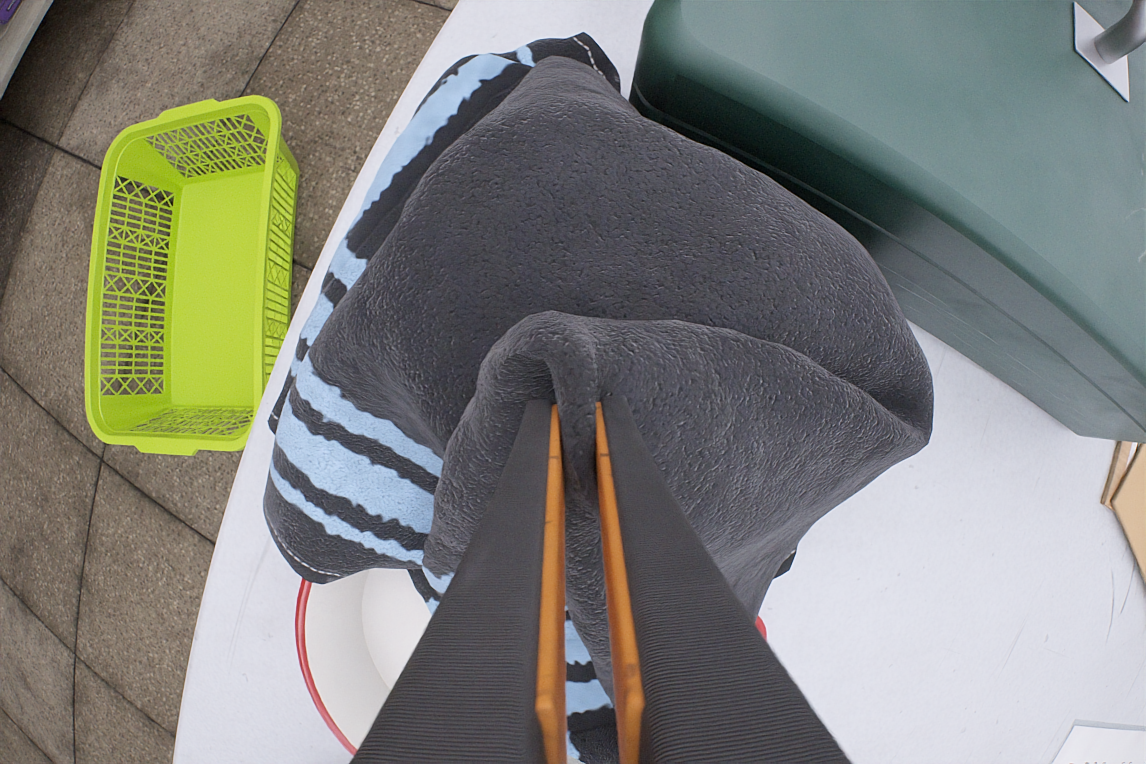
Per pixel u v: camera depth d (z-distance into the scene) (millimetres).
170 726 955
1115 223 123
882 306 131
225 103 759
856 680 217
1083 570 217
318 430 165
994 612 217
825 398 118
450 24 218
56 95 960
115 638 956
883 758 217
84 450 957
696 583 51
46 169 964
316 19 960
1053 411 202
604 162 128
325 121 959
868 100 123
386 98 959
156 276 964
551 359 90
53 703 955
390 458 172
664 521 61
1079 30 121
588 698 185
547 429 85
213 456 957
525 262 126
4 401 958
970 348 197
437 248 127
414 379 130
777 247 124
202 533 957
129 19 961
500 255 126
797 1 123
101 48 961
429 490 179
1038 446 217
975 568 217
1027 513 217
